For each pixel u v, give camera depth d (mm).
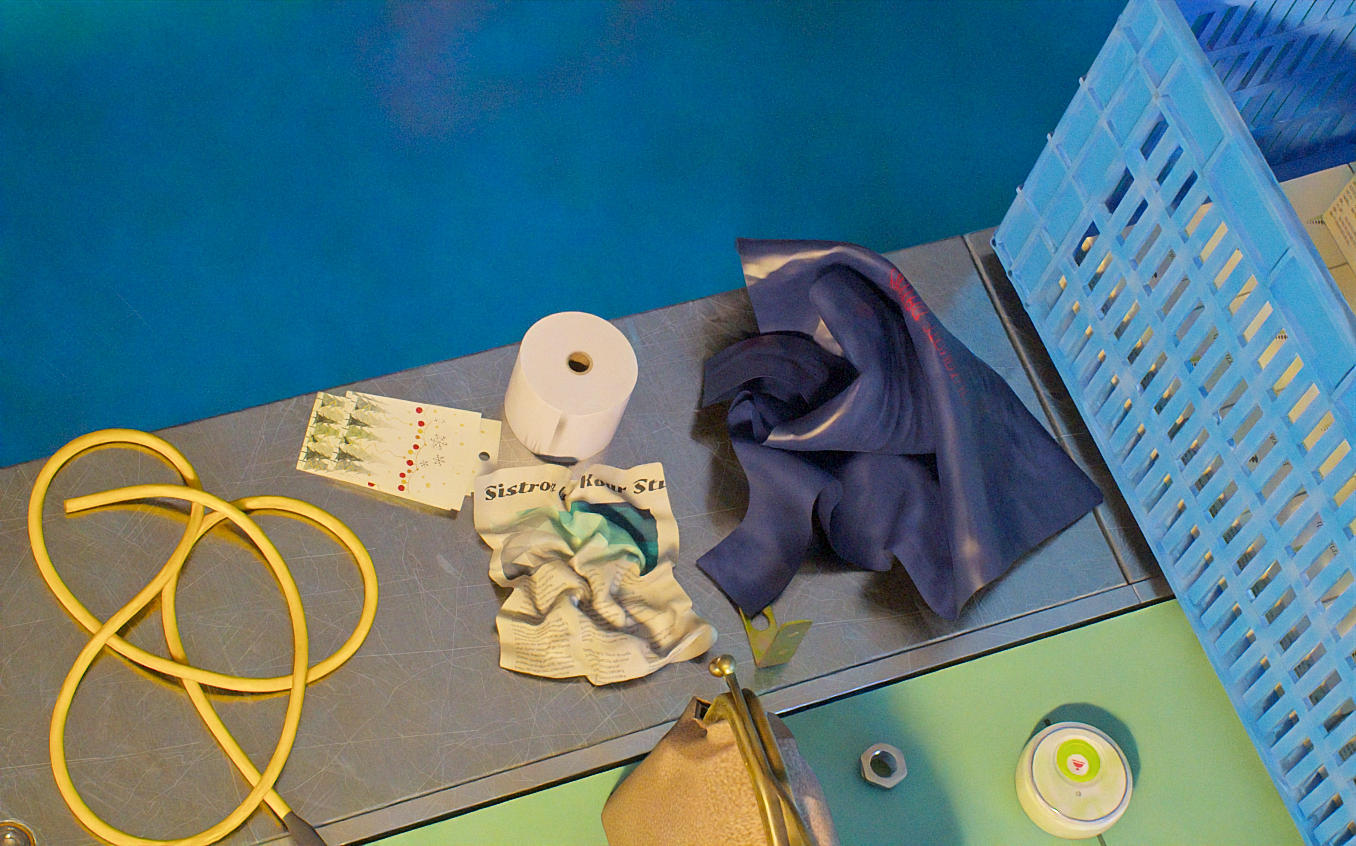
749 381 1625
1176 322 1568
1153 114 1533
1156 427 1616
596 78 2692
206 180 2547
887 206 2691
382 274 2539
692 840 1382
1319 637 1519
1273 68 1673
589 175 2637
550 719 1532
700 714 1457
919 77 2774
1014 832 1558
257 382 2460
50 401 2410
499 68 2674
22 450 2383
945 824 1551
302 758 1492
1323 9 1623
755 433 1582
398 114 2625
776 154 2693
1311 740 1553
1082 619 1630
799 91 2735
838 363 1650
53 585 1502
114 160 2537
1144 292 1590
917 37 2797
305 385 2469
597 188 2632
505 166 2622
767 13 2772
